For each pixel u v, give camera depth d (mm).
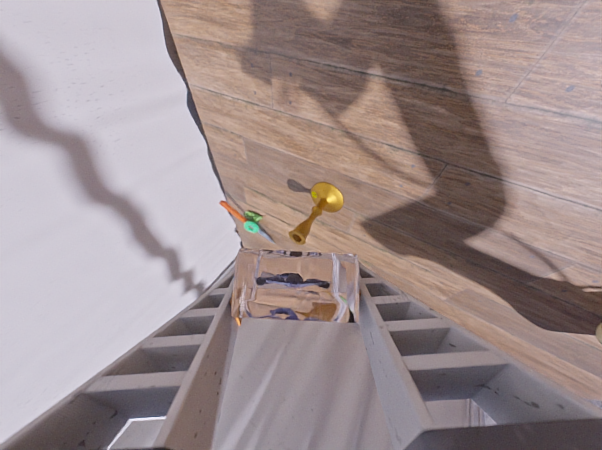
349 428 690
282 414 709
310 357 823
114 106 375
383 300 69
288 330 885
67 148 360
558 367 462
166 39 476
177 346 59
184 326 71
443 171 307
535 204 276
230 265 1024
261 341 841
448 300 501
